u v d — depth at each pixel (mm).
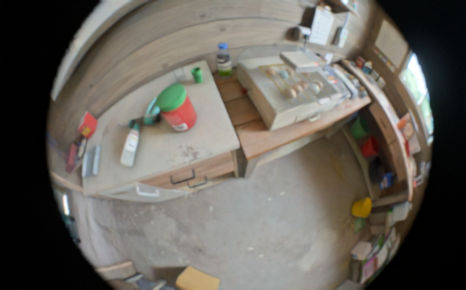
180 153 323
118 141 342
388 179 609
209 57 555
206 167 459
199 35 422
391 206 403
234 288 571
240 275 674
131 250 626
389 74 414
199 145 333
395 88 397
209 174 568
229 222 963
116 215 826
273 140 448
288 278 600
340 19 365
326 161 1198
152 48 363
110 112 429
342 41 528
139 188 450
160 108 249
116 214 834
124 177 279
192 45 455
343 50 682
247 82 502
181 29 356
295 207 1002
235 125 480
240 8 345
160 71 494
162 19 265
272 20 434
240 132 464
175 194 851
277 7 356
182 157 317
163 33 329
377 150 818
